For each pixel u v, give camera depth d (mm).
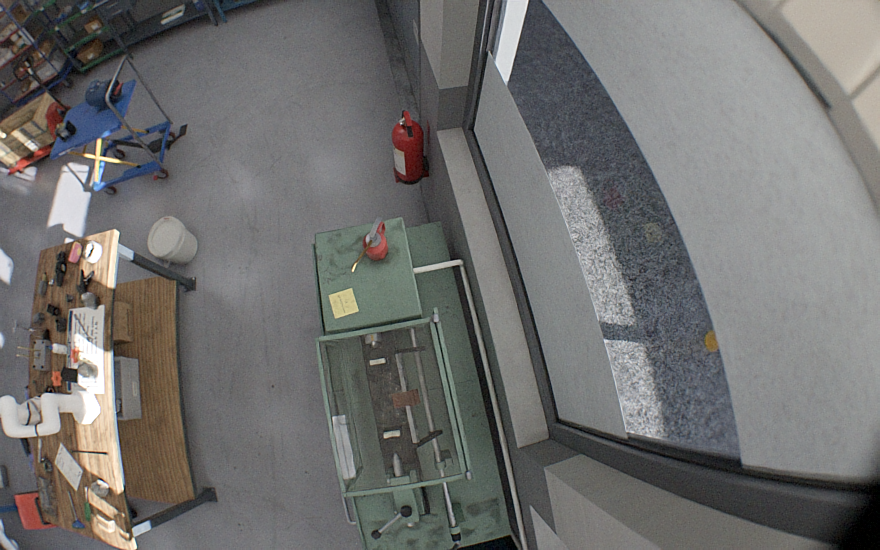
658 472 383
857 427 109
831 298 162
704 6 247
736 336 283
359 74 2932
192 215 2411
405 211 2374
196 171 2578
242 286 2180
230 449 1737
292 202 2427
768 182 229
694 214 344
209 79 3040
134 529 900
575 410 754
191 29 3492
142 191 2526
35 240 2363
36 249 2321
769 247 236
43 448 930
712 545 191
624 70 416
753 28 200
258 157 2602
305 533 1525
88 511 822
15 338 1934
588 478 526
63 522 773
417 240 1403
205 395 1875
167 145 2481
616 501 397
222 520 1524
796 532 121
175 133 2769
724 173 286
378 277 1070
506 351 1001
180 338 2027
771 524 156
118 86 1930
